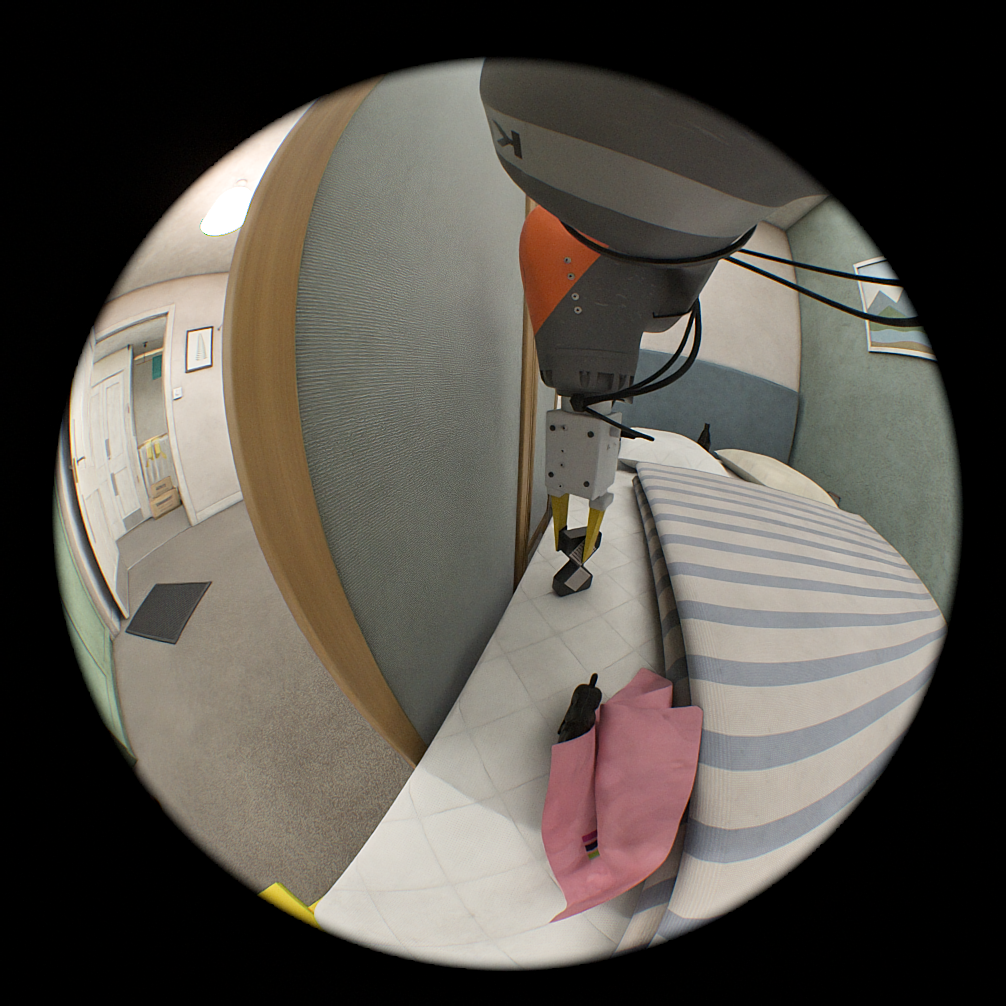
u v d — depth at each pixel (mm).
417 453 216
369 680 177
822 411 773
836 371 578
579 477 277
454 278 196
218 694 462
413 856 87
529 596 379
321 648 134
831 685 96
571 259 158
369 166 62
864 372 362
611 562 452
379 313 139
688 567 291
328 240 80
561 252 157
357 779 420
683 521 396
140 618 470
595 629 322
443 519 276
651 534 470
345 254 95
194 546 1182
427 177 106
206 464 1499
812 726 76
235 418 74
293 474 108
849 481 599
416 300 165
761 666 149
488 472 366
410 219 121
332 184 54
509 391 384
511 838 112
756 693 129
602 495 298
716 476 648
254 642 722
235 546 1269
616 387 223
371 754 498
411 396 193
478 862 90
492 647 299
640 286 163
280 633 800
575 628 325
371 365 148
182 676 421
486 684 254
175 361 869
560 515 341
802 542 324
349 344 127
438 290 183
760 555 299
